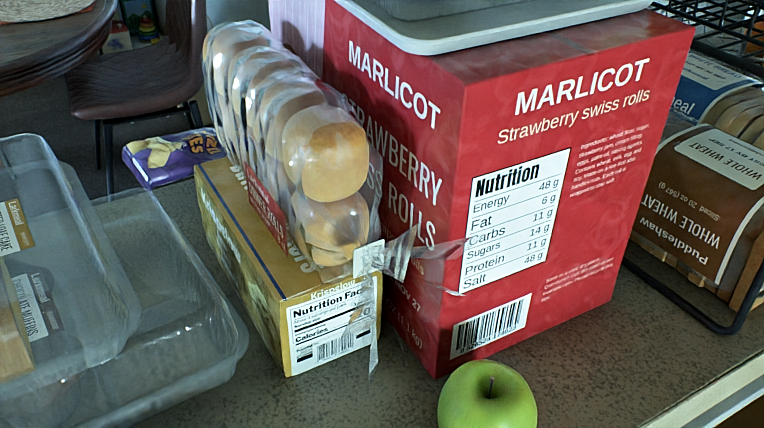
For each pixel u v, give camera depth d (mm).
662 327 596
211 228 633
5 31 1980
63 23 2042
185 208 722
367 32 476
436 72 411
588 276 576
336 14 512
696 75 743
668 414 524
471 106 397
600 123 468
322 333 530
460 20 457
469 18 461
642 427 512
